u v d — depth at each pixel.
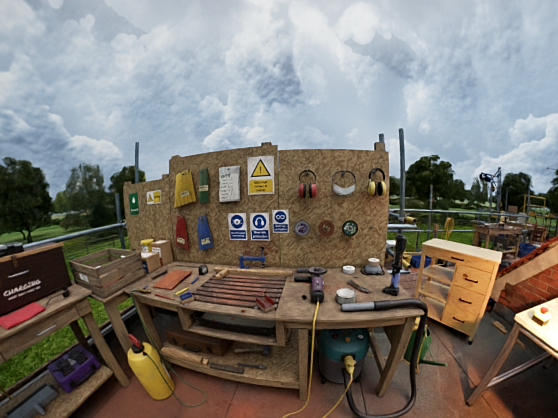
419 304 0.759
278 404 0.925
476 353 1.012
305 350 0.851
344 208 1.284
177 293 0.924
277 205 1.318
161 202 1.391
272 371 0.996
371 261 1.222
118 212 1.502
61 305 0.484
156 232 1.451
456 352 1.113
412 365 0.827
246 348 1.163
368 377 1.106
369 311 0.804
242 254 1.338
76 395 0.423
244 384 1.073
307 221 1.322
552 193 23.369
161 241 1.388
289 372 0.992
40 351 1.770
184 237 1.386
